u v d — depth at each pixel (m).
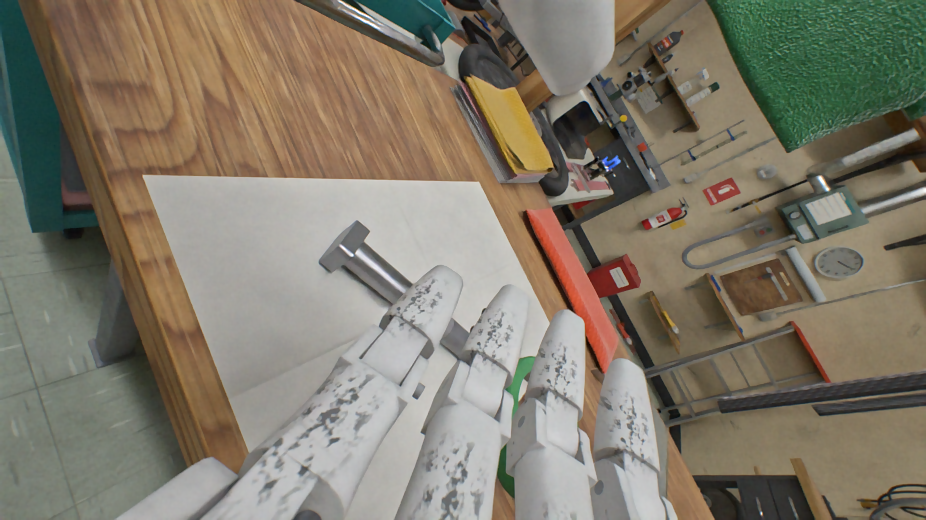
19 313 0.619
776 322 2.722
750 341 2.653
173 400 0.135
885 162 2.241
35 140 0.411
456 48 0.845
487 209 0.366
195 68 0.178
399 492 0.163
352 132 0.252
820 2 0.286
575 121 1.668
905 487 1.825
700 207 2.869
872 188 2.298
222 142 0.172
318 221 0.195
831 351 2.568
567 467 0.060
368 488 0.153
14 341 0.602
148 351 0.145
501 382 0.071
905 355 2.354
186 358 0.125
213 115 0.175
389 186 0.257
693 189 2.874
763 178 2.583
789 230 2.545
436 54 0.490
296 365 0.153
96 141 0.133
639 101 2.977
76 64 0.139
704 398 2.912
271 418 0.137
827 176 2.409
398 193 0.262
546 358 0.085
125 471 0.633
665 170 2.964
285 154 0.198
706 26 2.632
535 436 0.064
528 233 0.424
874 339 2.426
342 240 0.173
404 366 0.061
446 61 0.752
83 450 0.607
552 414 0.072
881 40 0.267
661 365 3.006
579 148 1.580
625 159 2.631
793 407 2.702
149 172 0.142
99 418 0.637
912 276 2.270
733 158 2.666
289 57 0.236
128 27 0.161
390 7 0.465
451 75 0.743
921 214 2.199
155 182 0.142
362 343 0.059
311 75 0.245
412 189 0.278
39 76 0.350
